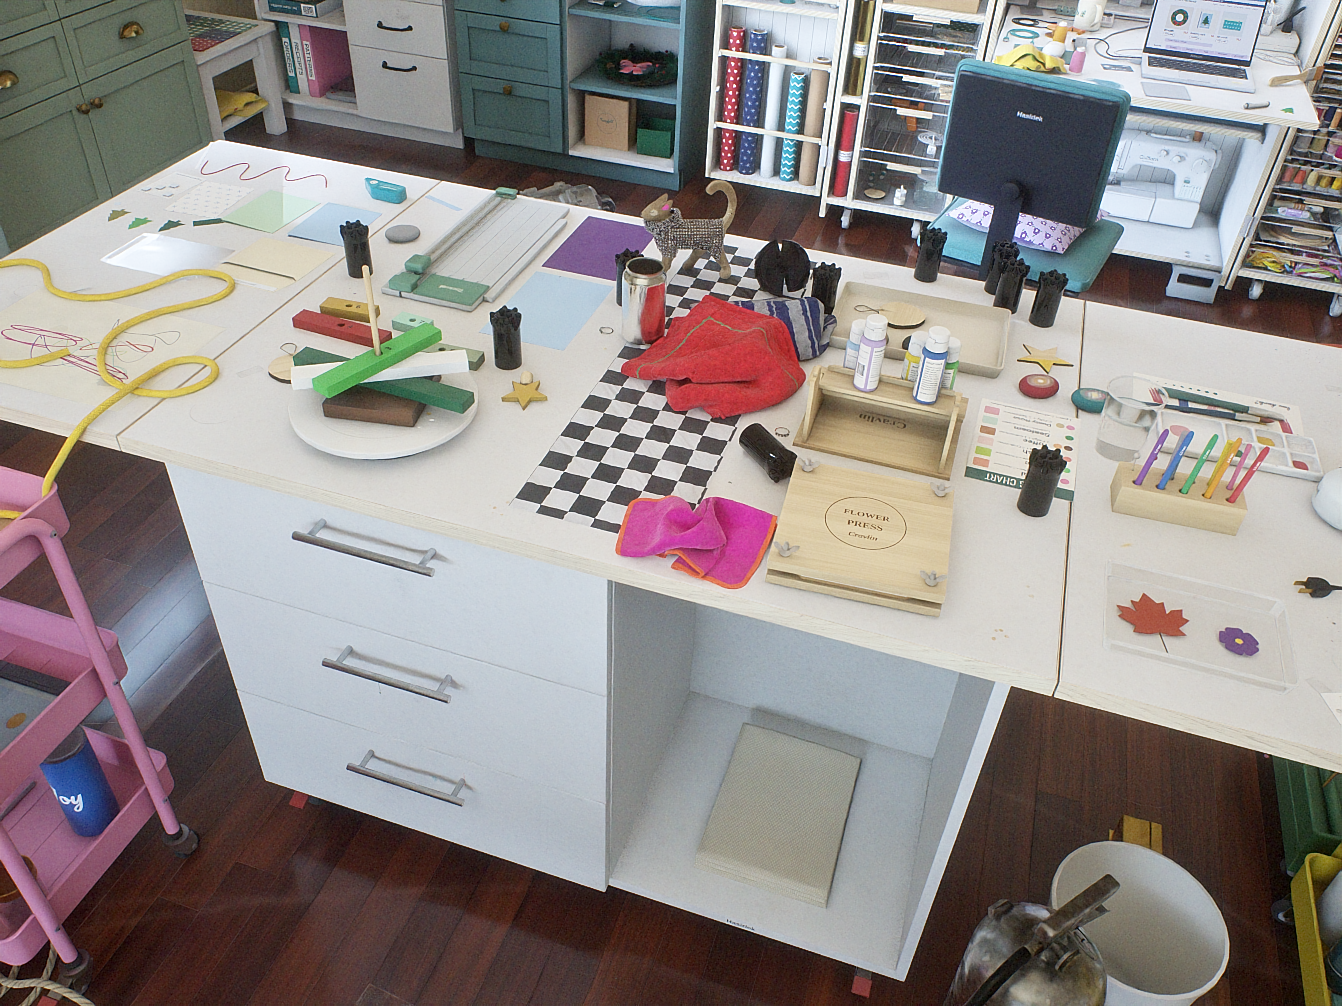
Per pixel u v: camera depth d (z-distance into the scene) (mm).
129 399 1485
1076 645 1204
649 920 1852
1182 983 1665
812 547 1255
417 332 1463
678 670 1926
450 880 1893
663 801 1893
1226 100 2986
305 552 1483
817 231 3970
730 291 1797
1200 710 1139
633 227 1969
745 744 1962
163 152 3805
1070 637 1214
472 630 1470
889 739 1994
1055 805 2071
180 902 1839
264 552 1513
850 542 1265
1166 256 3702
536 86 4046
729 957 1807
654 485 1390
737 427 1497
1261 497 1429
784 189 3968
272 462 1392
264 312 1680
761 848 1798
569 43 3950
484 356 1596
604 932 1831
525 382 1538
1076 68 3087
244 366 1561
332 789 1850
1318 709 1148
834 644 1894
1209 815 2069
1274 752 1127
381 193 1996
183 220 1911
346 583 1496
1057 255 2878
